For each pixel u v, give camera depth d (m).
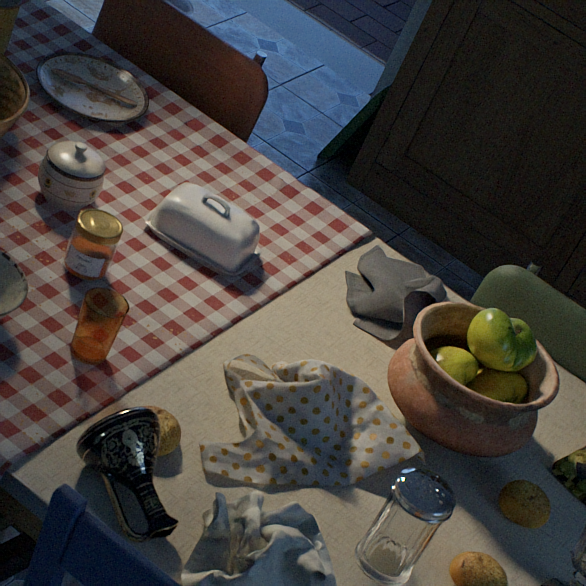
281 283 2.263
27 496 1.798
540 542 2.026
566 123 3.629
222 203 2.215
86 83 2.463
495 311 2.057
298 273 2.297
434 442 2.108
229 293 2.201
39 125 2.360
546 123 3.658
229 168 2.450
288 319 2.206
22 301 1.940
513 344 2.048
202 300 2.168
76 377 1.959
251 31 4.498
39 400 1.904
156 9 2.612
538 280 2.348
